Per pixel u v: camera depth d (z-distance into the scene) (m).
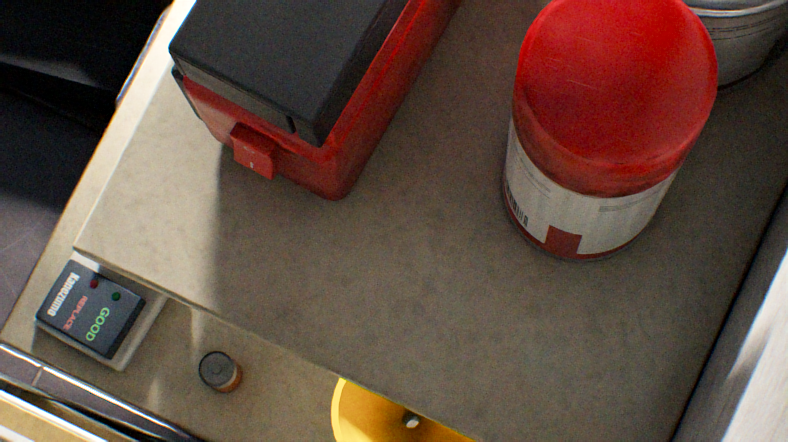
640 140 0.541
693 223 0.713
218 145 0.726
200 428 1.284
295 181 0.709
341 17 0.585
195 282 0.715
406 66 0.684
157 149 0.727
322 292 0.713
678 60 0.545
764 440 0.442
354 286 0.713
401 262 0.714
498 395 0.702
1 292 2.166
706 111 0.544
